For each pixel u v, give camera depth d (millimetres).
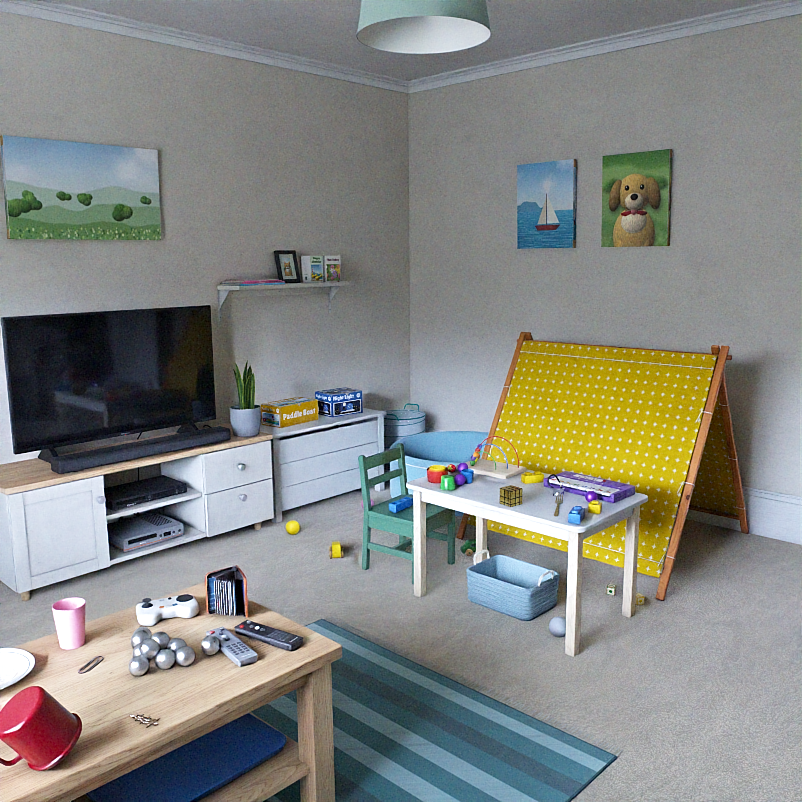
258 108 4094
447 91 4657
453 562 3388
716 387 3148
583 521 2539
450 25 2092
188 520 3676
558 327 4336
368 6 1874
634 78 3844
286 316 4380
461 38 2086
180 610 1920
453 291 4825
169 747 1524
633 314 4014
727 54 3524
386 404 5040
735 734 2147
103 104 3500
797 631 2735
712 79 3585
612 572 3278
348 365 4762
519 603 2838
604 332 4142
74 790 1388
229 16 3467
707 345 3766
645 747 2097
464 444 4719
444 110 4691
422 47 2129
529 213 4324
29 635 2765
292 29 3678
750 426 3672
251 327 4218
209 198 3945
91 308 3567
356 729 2186
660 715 2244
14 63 3211
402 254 4995
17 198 3244
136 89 3603
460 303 4799
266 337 4297
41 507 3008
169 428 3926
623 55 3868
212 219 3971
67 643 1767
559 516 2591
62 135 3386
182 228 3855
